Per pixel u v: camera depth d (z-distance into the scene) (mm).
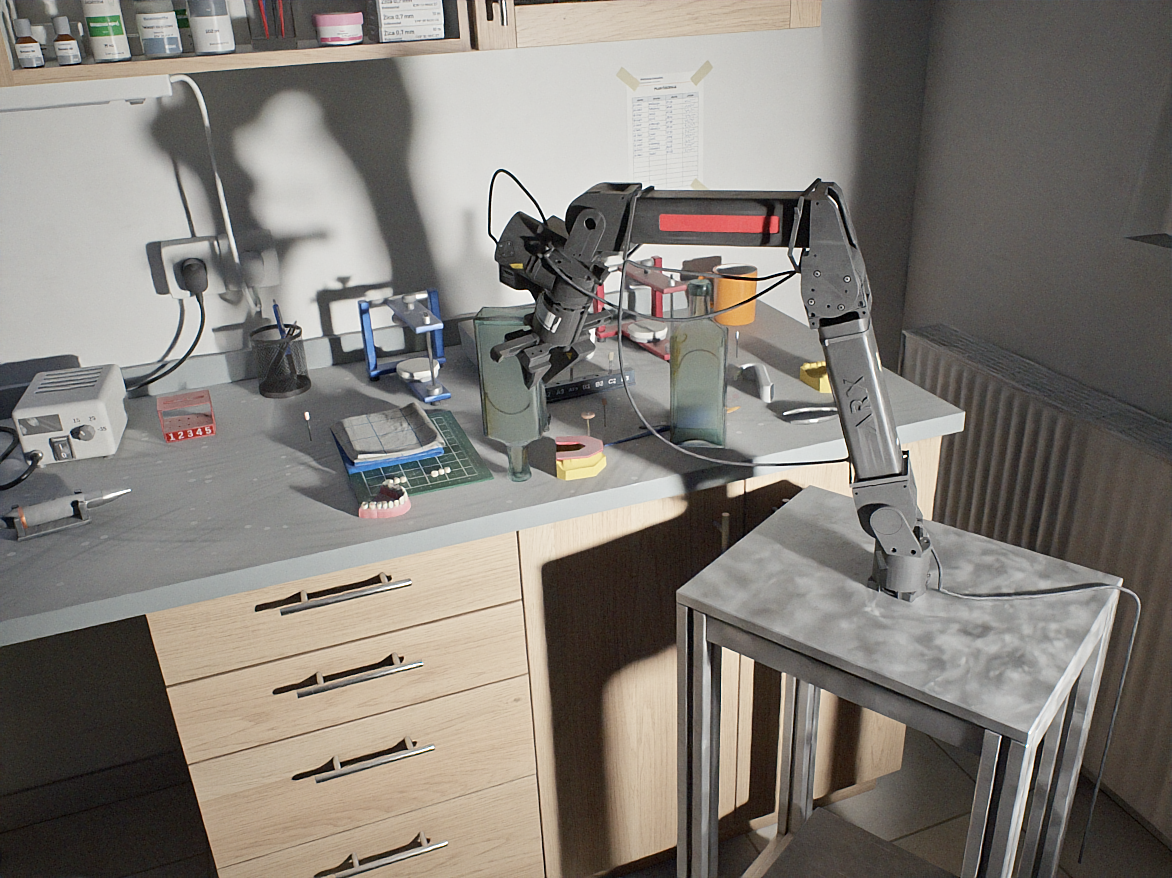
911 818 1814
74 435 1400
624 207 1038
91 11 1251
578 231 1056
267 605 1217
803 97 1872
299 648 1255
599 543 1357
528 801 1495
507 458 1385
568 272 1087
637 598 1418
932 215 2005
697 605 1155
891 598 1137
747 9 1515
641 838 1614
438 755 1399
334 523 1242
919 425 1439
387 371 1656
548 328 1147
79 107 1466
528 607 1356
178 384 1653
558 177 1764
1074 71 1618
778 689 1592
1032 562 1191
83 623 1112
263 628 1227
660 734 1538
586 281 1091
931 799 1852
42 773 1857
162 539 1224
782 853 1444
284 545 1199
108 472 1395
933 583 1161
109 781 1902
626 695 1482
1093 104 1596
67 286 1553
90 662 1806
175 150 1533
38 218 1503
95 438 1409
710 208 1015
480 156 1702
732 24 1516
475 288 1790
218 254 1573
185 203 1567
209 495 1322
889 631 1083
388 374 1687
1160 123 1402
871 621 1100
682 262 1916
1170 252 1517
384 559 1215
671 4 1471
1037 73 1690
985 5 1769
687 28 1494
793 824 1593
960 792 1864
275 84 1547
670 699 1517
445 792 1429
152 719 1894
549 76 1690
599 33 1451
